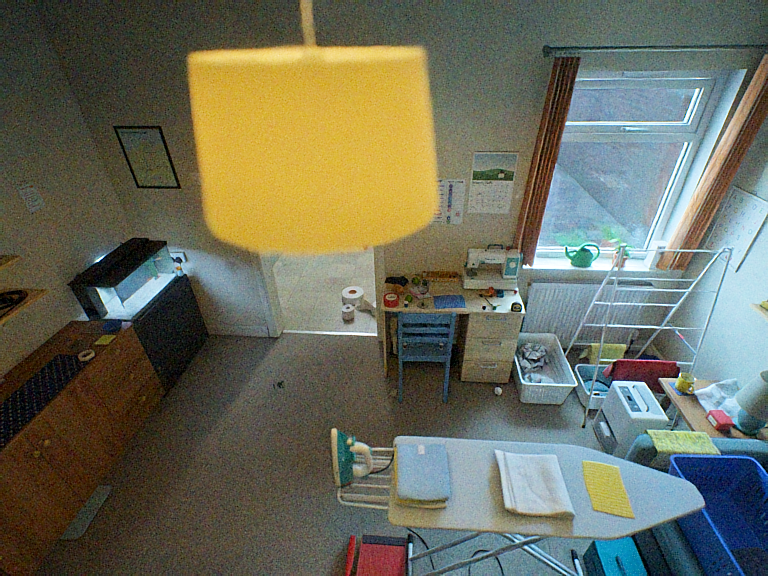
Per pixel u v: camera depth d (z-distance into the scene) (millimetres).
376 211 414
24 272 2204
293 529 2158
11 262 1908
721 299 2517
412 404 2877
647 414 2217
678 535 1724
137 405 2537
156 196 2845
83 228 2583
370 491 2332
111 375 2313
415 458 1493
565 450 1566
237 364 3252
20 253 2179
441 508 1381
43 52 2278
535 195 2519
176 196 2833
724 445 1903
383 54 532
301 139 365
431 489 1388
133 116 2534
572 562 2007
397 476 1427
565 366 2890
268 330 3515
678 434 1951
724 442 1917
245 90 352
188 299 3166
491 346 2811
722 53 2123
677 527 1749
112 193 2818
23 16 2159
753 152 2306
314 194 387
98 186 2694
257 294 3291
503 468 1474
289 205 391
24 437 1806
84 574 1989
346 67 349
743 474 1790
